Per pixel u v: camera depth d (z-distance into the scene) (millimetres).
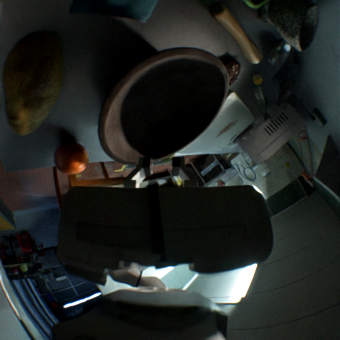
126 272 447
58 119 167
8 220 903
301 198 2266
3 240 1290
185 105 284
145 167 147
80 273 80
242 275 1584
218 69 169
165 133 322
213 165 3211
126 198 113
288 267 1024
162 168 3102
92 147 266
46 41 54
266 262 1485
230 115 456
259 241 82
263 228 88
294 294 549
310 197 2001
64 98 147
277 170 2658
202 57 138
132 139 271
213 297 1437
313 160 1141
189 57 144
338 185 275
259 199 106
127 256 77
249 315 708
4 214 822
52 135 180
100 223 99
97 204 109
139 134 282
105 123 157
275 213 2720
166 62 153
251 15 127
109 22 93
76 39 90
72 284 3628
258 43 208
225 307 1075
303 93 482
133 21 106
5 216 838
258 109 597
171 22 126
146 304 52
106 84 172
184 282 2225
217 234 95
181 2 97
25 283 616
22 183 1034
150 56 111
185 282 2234
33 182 1162
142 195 115
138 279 434
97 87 167
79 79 140
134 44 138
